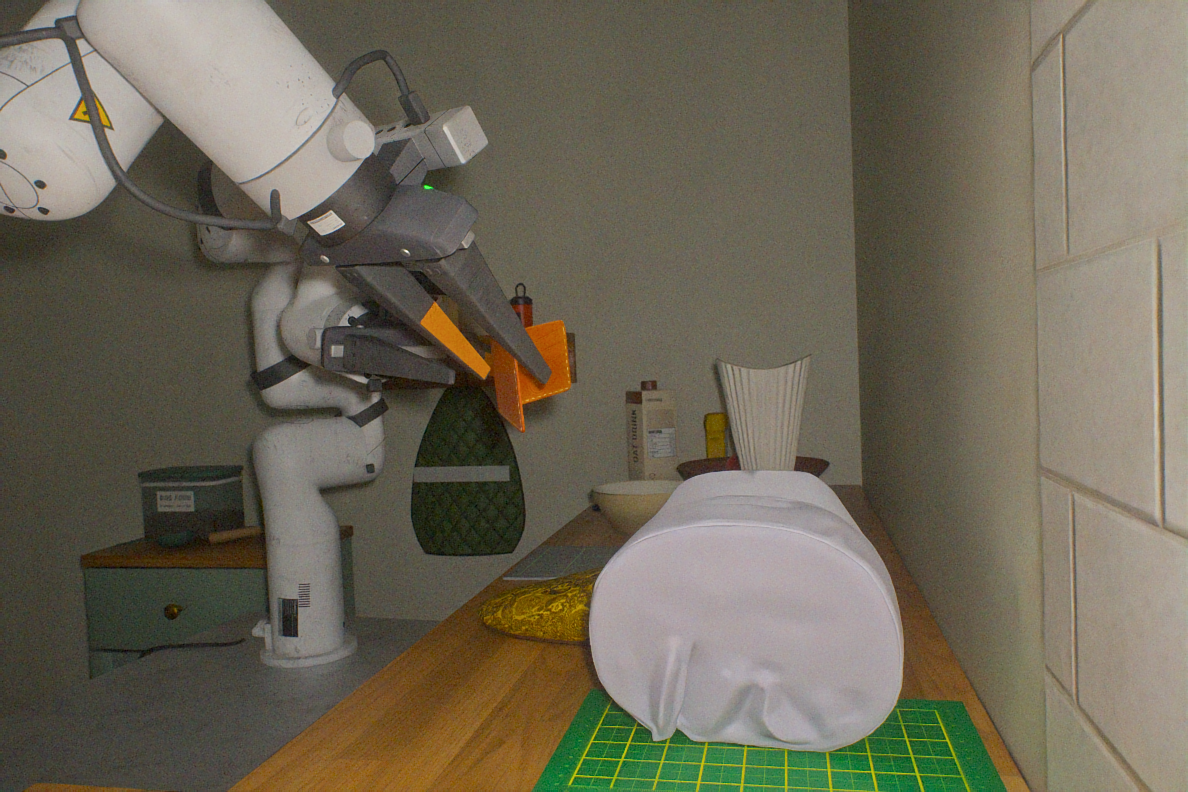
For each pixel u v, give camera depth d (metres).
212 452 2.016
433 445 1.853
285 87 0.448
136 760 0.917
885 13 1.117
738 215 1.757
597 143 1.806
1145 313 0.319
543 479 1.864
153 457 2.048
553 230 1.834
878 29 1.198
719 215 1.765
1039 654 0.509
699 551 0.560
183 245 2.005
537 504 1.869
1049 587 0.451
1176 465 0.298
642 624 0.580
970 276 0.662
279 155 0.459
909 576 1.026
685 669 0.584
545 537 1.869
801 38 1.717
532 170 1.836
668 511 0.621
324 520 1.209
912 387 0.988
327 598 1.211
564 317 1.838
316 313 0.830
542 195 1.835
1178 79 0.287
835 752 0.581
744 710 0.590
